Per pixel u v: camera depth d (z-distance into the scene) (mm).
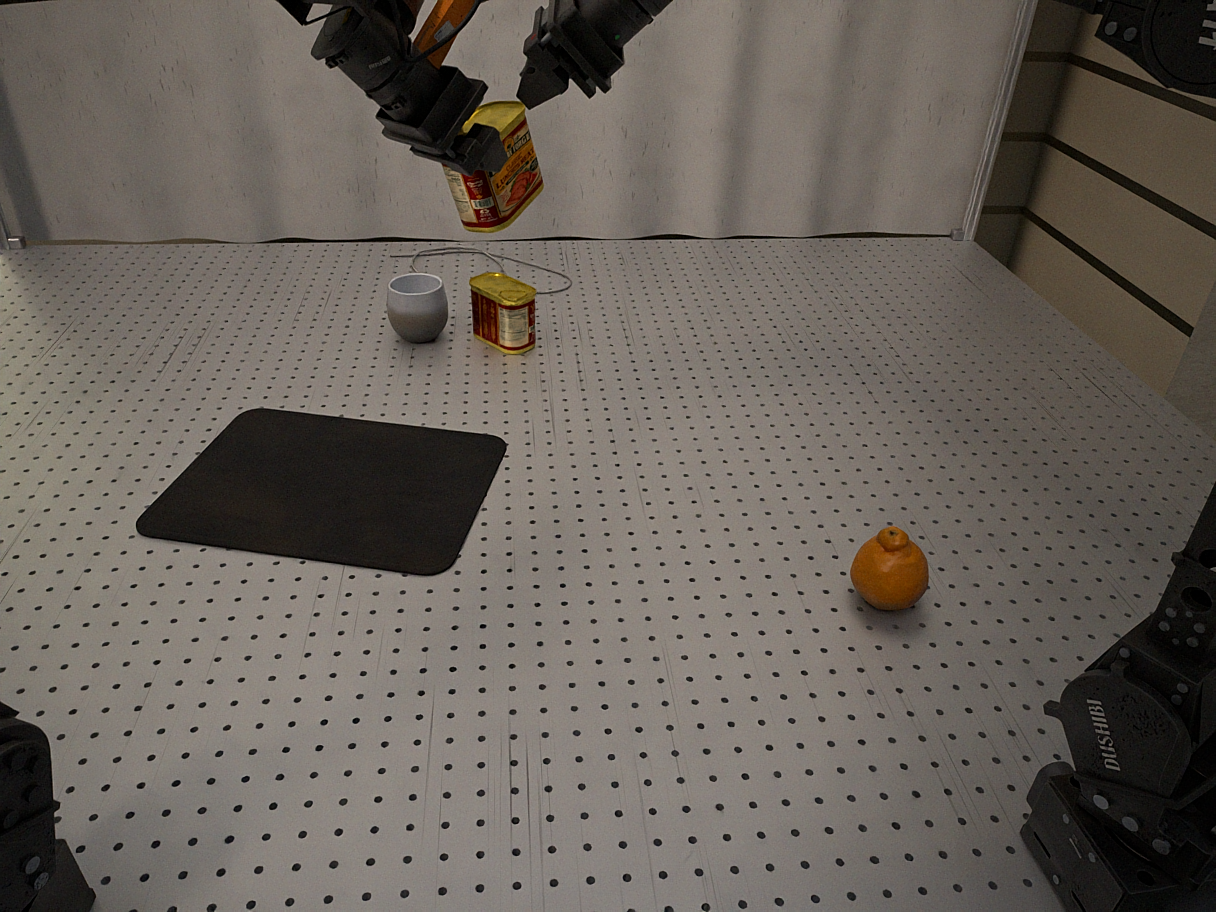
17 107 1450
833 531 952
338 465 1023
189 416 1107
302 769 692
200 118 1469
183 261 1506
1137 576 904
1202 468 1069
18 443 1049
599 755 710
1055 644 823
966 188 1657
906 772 704
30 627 812
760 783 692
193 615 826
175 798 669
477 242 1612
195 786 678
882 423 1135
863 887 625
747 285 1483
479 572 884
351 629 816
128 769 688
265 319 1334
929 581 890
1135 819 562
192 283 1434
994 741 731
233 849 636
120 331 1290
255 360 1229
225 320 1328
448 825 661
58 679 760
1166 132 1482
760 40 1489
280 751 705
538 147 1548
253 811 662
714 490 1007
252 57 1441
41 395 1139
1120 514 989
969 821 670
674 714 745
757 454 1069
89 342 1260
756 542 933
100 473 1004
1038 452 1088
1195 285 1424
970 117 1587
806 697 764
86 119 1461
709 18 1461
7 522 929
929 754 719
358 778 687
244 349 1255
